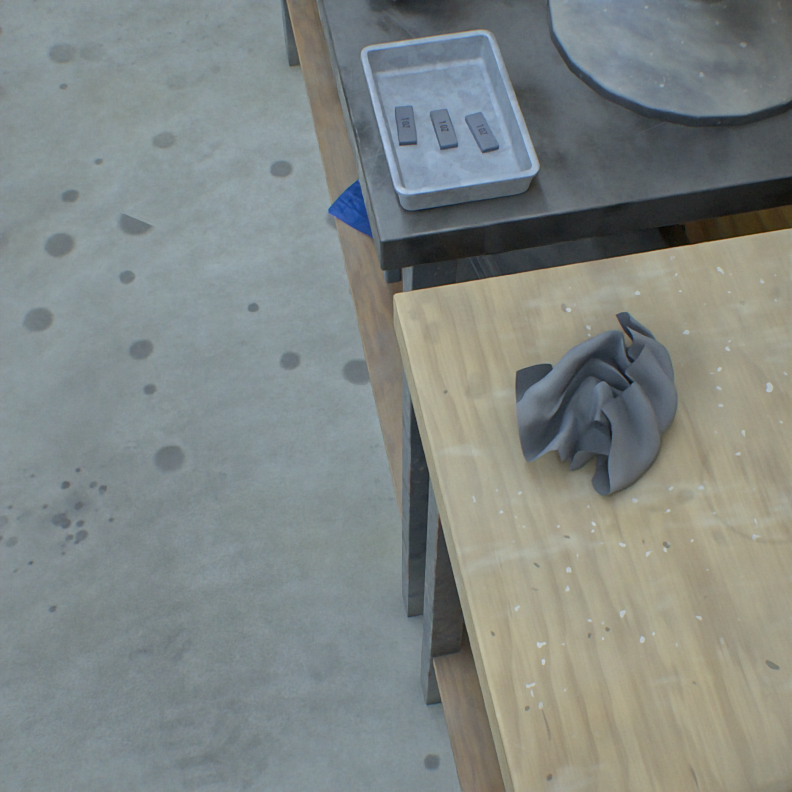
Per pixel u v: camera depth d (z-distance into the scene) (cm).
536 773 70.7
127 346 192.1
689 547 78.2
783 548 78.2
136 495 178.2
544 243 95.9
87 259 201.3
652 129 97.5
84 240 203.4
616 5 101.1
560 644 74.8
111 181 210.2
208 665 164.7
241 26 230.7
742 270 90.0
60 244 202.9
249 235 204.0
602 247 151.2
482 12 104.7
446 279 100.8
